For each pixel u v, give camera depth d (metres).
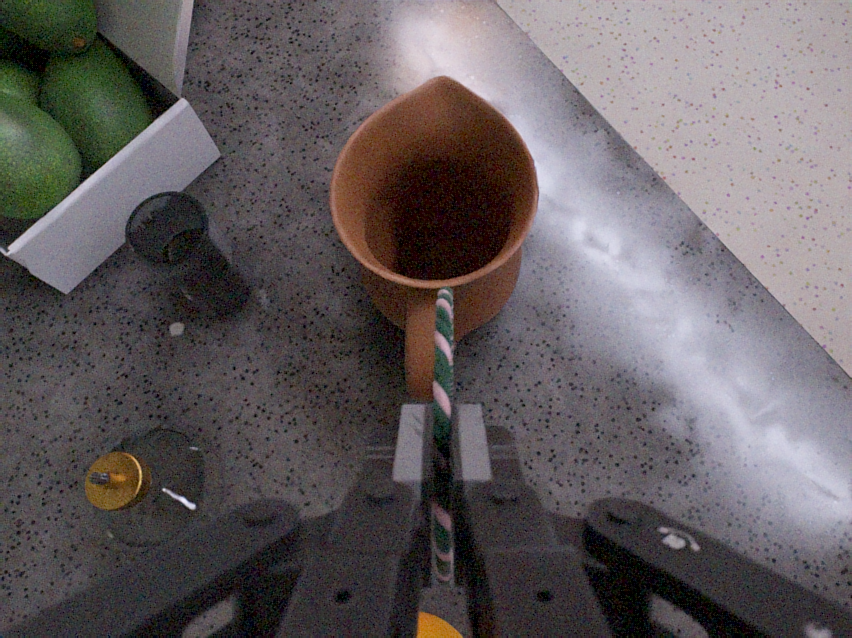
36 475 0.416
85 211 0.417
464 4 0.525
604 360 0.429
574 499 0.402
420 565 0.111
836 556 0.388
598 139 0.482
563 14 1.631
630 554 0.092
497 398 0.423
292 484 0.410
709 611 0.083
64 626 0.079
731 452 0.408
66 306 0.452
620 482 0.404
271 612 0.098
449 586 0.388
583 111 0.490
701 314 0.437
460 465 0.119
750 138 1.504
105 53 0.443
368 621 0.072
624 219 0.461
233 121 0.496
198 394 0.430
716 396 0.419
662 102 1.542
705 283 0.444
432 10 0.524
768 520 0.395
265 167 0.483
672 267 0.448
